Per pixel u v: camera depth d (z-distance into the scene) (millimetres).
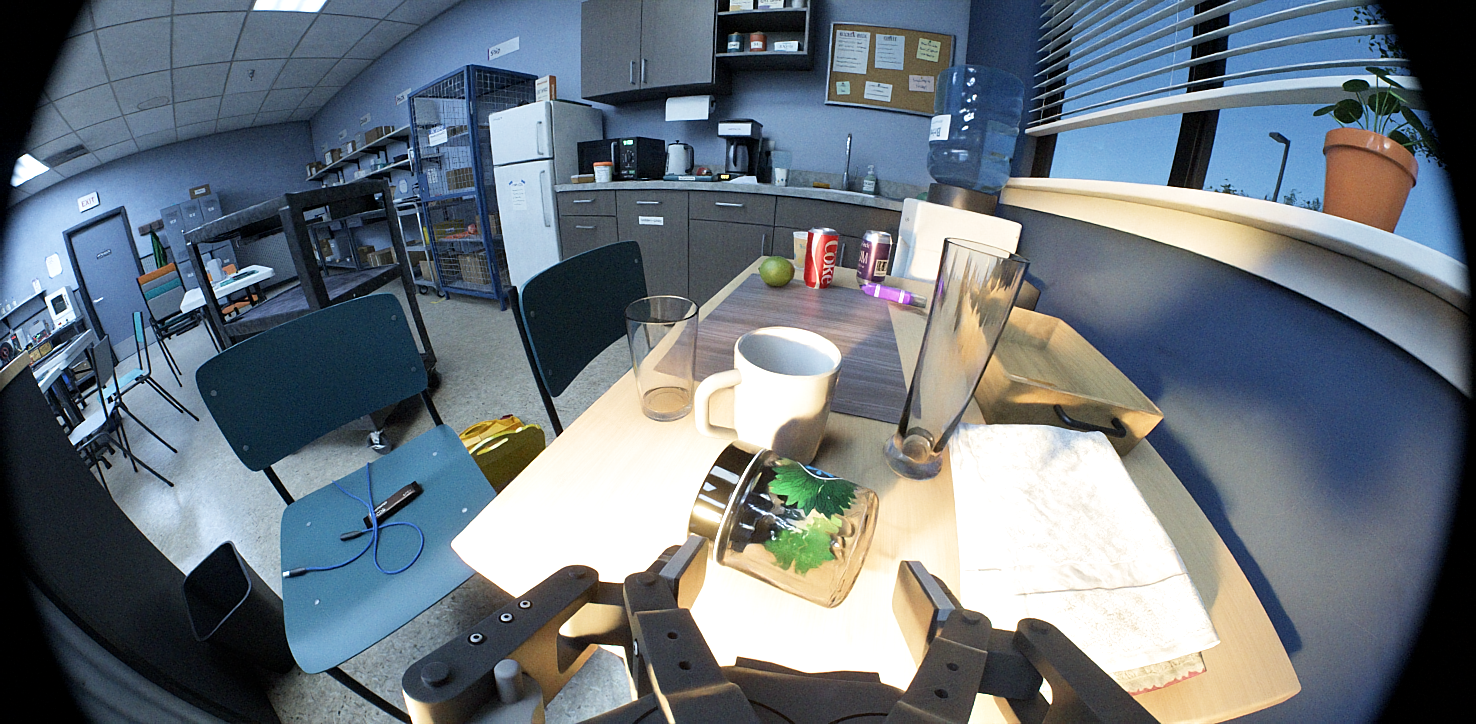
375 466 544
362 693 284
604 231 1918
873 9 1386
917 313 627
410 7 1685
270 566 567
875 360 452
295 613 258
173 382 1132
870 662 152
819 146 1873
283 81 1794
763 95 1816
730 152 1776
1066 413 284
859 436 322
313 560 340
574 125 1887
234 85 1284
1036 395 289
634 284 879
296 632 238
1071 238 626
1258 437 173
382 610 328
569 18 1823
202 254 2051
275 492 792
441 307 2519
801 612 180
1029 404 297
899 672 145
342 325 463
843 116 1746
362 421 992
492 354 1868
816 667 151
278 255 3413
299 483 866
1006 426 244
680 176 1710
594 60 1667
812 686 53
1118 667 91
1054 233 700
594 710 553
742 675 56
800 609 182
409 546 424
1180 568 111
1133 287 426
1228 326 232
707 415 258
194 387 1158
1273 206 130
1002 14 875
